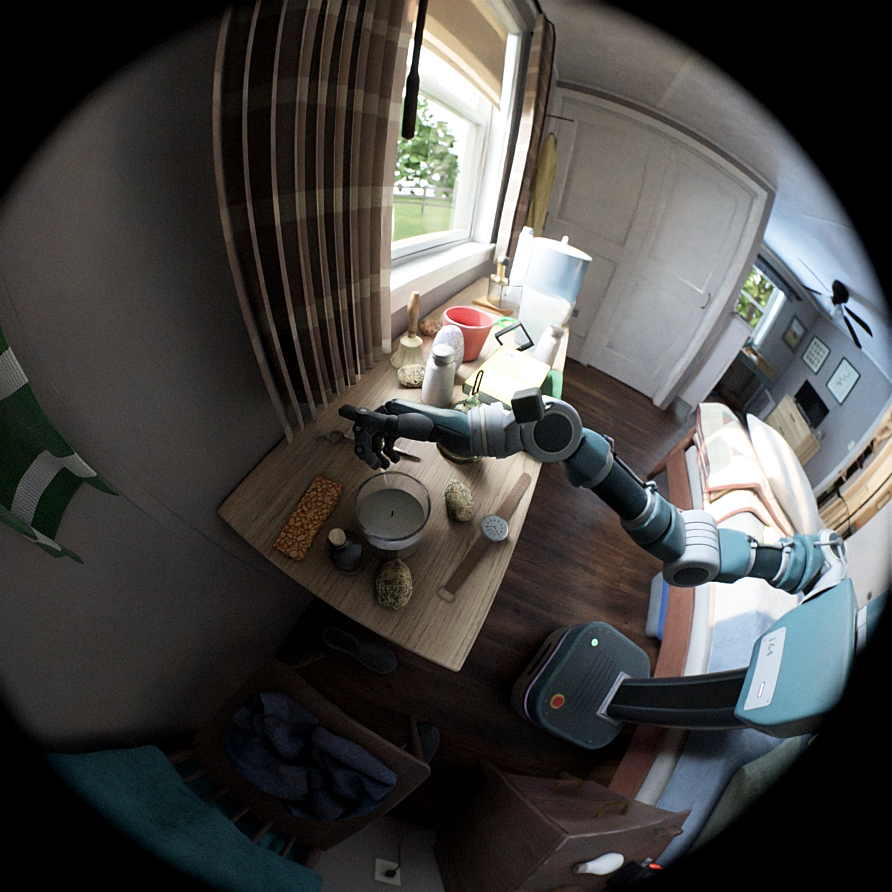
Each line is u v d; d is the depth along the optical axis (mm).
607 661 587
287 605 713
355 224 238
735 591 430
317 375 331
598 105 498
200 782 161
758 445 577
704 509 758
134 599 222
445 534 359
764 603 310
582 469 271
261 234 182
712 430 797
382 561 330
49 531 96
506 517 372
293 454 416
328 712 368
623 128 558
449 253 716
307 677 712
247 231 175
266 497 367
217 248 192
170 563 286
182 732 302
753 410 2016
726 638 363
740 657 266
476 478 415
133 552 220
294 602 753
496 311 784
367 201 228
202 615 372
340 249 244
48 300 58
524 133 468
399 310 607
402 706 684
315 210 188
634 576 987
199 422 280
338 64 66
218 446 323
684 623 577
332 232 225
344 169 181
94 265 85
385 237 299
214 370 271
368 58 73
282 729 294
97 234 71
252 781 189
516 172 601
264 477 386
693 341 1312
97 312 111
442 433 300
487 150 588
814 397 849
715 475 701
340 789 229
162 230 127
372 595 303
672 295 1242
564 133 798
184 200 125
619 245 1217
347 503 375
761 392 1756
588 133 719
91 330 113
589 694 526
